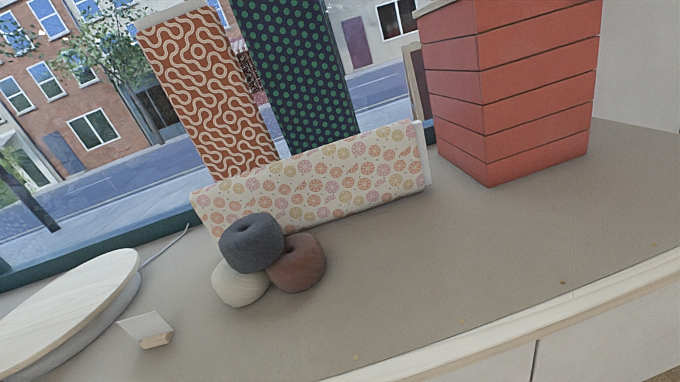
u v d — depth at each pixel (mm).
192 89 598
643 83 792
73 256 916
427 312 384
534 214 485
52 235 3532
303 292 497
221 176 695
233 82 608
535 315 331
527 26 454
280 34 577
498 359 356
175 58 565
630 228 390
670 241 348
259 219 487
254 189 607
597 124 696
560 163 596
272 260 469
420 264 470
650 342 424
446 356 324
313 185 617
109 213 3559
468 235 494
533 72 493
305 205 638
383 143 591
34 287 894
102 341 533
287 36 580
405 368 327
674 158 487
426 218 579
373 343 368
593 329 365
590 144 624
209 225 637
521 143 558
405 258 494
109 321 572
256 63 600
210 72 590
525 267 396
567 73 501
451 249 478
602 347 397
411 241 530
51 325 521
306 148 700
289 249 523
